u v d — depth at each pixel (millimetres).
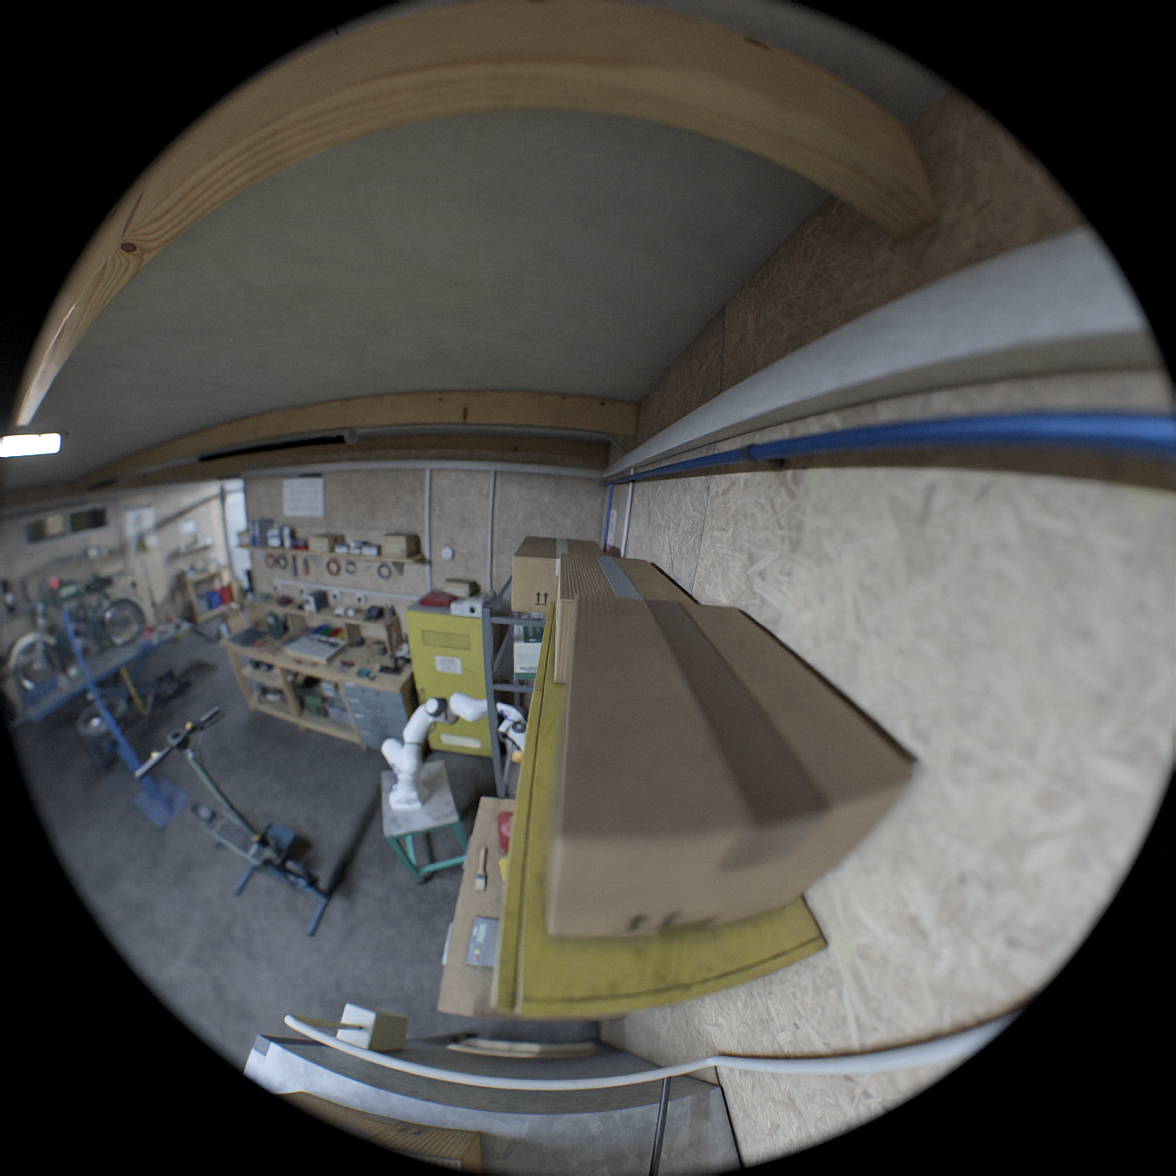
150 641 1239
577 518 2263
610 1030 422
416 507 2124
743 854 101
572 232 285
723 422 385
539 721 415
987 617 93
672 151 135
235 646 1629
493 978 452
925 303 82
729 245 267
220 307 209
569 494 2207
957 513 115
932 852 81
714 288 378
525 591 1010
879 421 172
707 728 161
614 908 119
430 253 301
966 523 109
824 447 192
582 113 96
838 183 71
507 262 353
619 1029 370
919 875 80
